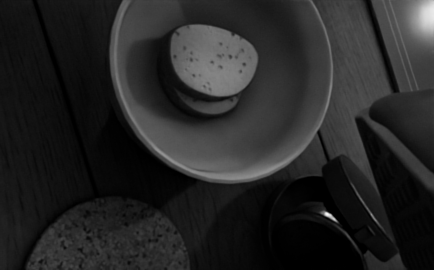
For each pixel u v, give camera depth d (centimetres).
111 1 51.8
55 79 48.9
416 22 62.8
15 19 48.7
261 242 52.5
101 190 48.6
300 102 51.9
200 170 47.7
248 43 51.2
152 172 50.4
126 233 48.1
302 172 55.4
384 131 10.3
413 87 61.1
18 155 46.9
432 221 8.5
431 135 9.4
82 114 49.2
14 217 46.0
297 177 54.2
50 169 47.6
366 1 61.7
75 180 48.1
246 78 50.5
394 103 10.8
